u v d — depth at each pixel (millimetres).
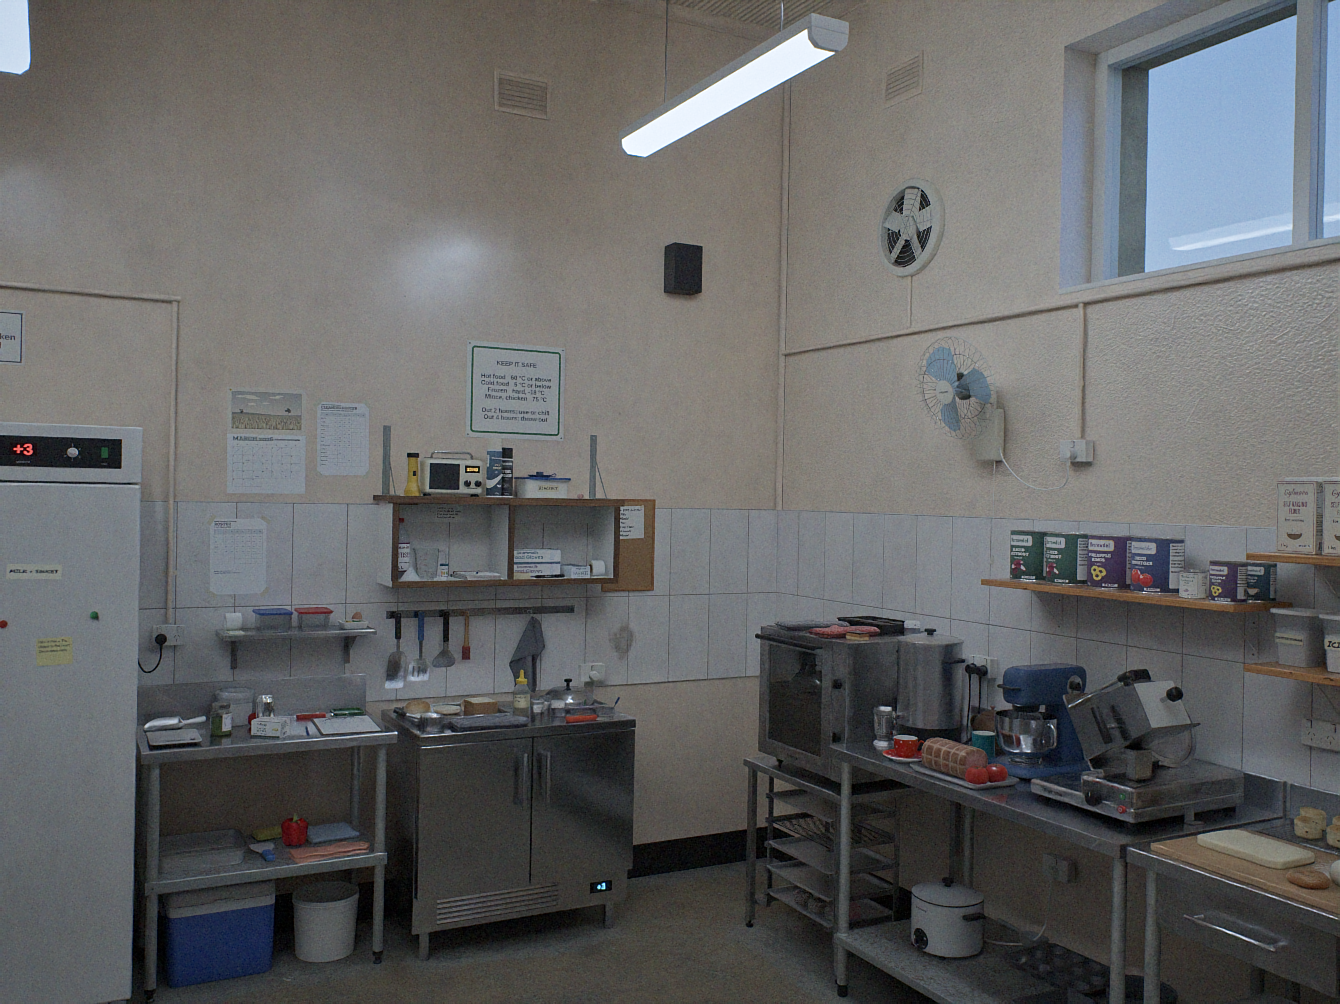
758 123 5700
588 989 4191
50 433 3608
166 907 4161
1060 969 3831
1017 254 4377
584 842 4631
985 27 4549
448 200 4964
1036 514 4270
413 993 4128
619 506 5084
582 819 4626
